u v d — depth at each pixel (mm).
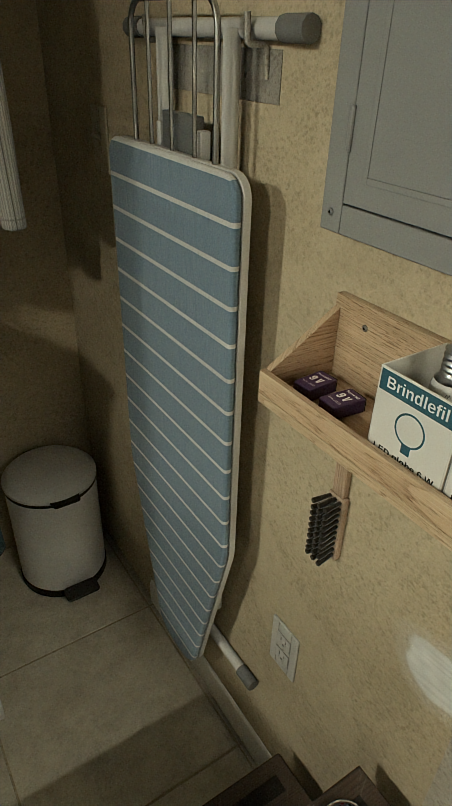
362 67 520
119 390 1424
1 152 824
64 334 1585
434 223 501
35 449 1638
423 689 740
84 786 1252
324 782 1057
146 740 1337
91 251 1324
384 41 493
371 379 650
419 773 799
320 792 1083
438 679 710
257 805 1015
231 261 703
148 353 999
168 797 1238
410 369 527
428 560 669
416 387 476
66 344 1602
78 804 1222
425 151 489
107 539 1867
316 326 657
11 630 1572
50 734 1342
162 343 938
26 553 1600
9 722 1363
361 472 547
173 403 967
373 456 526
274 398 638
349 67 533
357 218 575
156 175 801
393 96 501
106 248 1242
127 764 1292
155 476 1140
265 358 840
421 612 704
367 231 569
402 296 595
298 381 649
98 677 1465
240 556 1096
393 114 506
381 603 767
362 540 764
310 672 987
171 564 1205
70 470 1551
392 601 746
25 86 1261
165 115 790
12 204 863
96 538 1663
